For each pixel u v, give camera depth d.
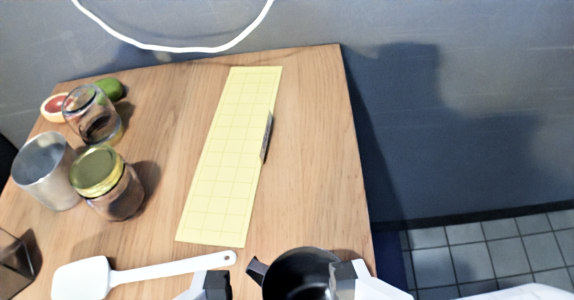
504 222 1.305
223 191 0.492
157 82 0.661
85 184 0.412
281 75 0.624
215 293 0.138
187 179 0.515
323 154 0.511
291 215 0.460
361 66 0.714
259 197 0.482
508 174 1.049
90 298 0.400
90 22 0.610
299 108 0.571
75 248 0.465
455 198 1.162
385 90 0.767
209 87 0.630
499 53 0.674
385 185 1.083
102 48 0.661
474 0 0.580
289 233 0.445
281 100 0.587
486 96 0.776
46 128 0.632
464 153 0.955
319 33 0.651
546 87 0.745
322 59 0.638
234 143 0.541
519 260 1.203
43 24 0.603
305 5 0.603
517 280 1.161
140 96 0.643
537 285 0.107
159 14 0.609
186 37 0.652
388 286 0.131
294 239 0.439
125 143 0.576
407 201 1.168
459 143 0.919
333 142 0.522
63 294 0.409
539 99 0.778
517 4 0.579
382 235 1.356
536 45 0.650
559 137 0.897
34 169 0.510
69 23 0.607
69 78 0.719
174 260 0.440
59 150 0.529
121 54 0.676
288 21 0.630
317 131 0.538
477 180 1.073
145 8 0.596
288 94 0.593
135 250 0.454
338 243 0.429
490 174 1.046
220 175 0.509
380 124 0.858
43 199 0.471
